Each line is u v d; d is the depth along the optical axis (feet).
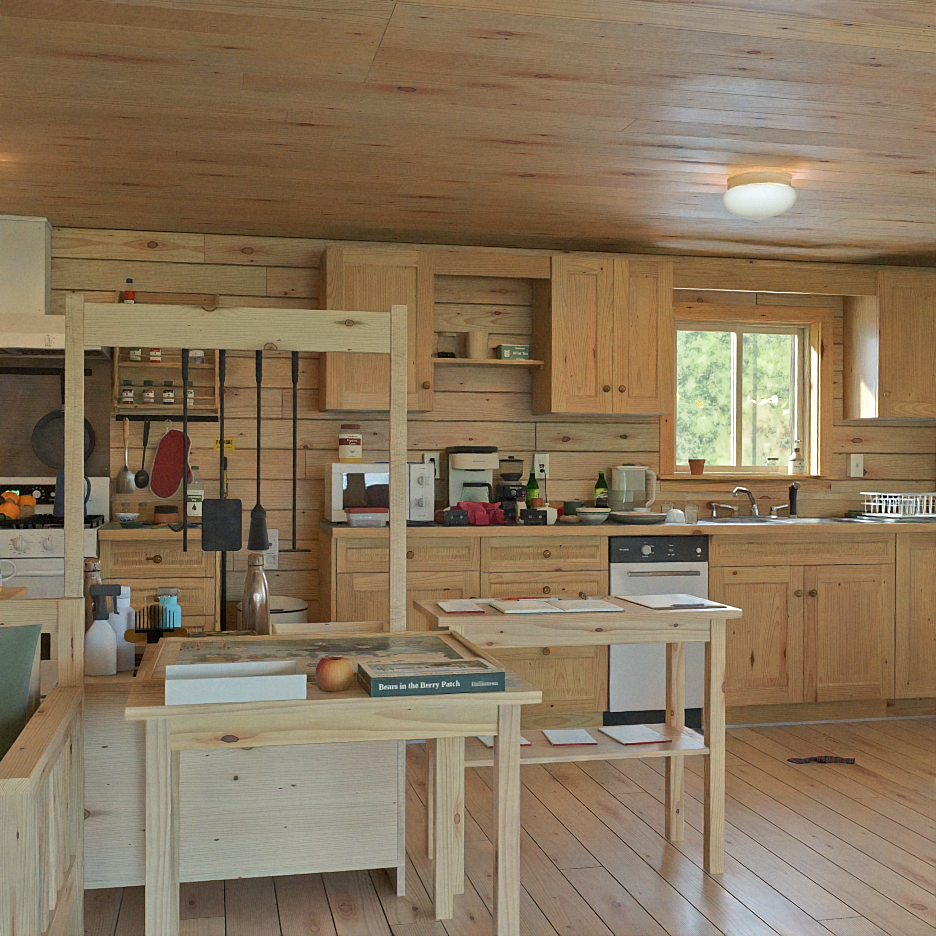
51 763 7.819
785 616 17.047
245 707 7.238
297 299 17.330
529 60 9.663
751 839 11.993
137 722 9.877
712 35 9.078
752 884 10.709
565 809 13.006
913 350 18.402
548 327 17.240
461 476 17.315
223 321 10.019
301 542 17.365
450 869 9.875
